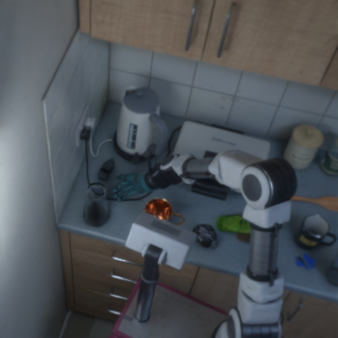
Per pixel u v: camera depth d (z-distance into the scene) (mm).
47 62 1269
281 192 1206
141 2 1306
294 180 1215
